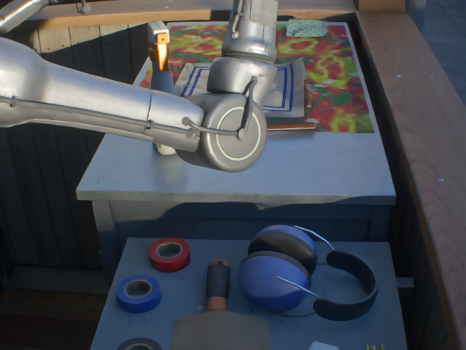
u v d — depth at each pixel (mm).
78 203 2162
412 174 932
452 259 751
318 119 1138
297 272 798
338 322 808
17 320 2099
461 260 748
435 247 776
